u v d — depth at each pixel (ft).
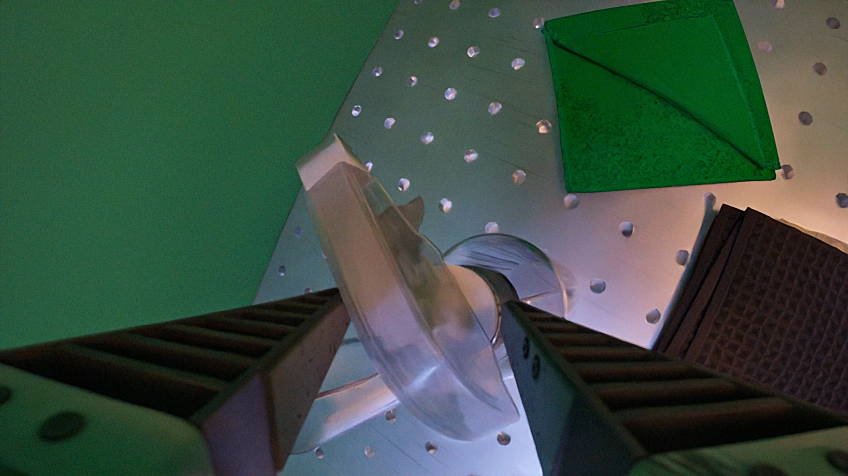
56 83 0.575
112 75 0.668
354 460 1.151
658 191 0.865
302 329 0.211
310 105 1.216
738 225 0.720
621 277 0.886
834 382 0.567
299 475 1.246
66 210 0.702
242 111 1.014
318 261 1.294
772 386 0.628
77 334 0.831
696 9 0.808
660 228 0.855
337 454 1.182
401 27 1.265
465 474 0.991
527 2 1.068
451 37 1.171
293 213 1.373
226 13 0.819
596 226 0.926
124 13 0.623
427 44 1.208
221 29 0.832
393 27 1.281
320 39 1.106
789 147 0.722
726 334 0.696
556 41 0.962
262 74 1.006
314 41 1.092
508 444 0.952
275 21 0.946
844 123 0.658
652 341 0.834
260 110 1.064
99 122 0.690
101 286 0.853
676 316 0.788
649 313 0.879
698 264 0.778
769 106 0.749
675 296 0.822
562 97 0.962
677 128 0.825
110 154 0.745
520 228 1.012
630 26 0.881
